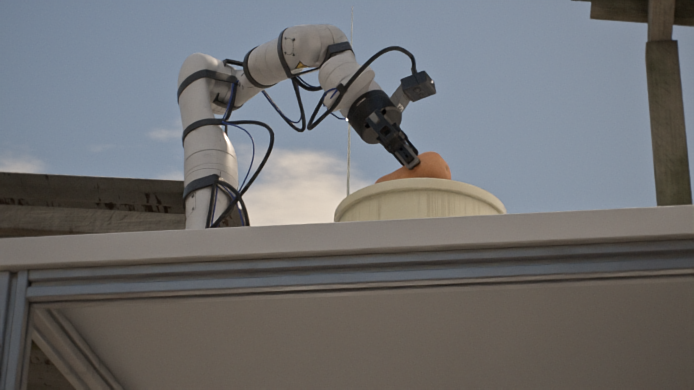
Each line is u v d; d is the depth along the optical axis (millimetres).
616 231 1616
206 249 1675
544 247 1631
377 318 1818
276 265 1666
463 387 2024
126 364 1967
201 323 1841
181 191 4293
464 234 1639
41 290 1693
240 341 1890
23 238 1713
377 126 2360
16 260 1702
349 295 1673
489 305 1779
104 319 1834
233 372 1987
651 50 3821
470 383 2010
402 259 1648
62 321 1812
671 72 3786
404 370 1971
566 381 1998
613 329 1838
